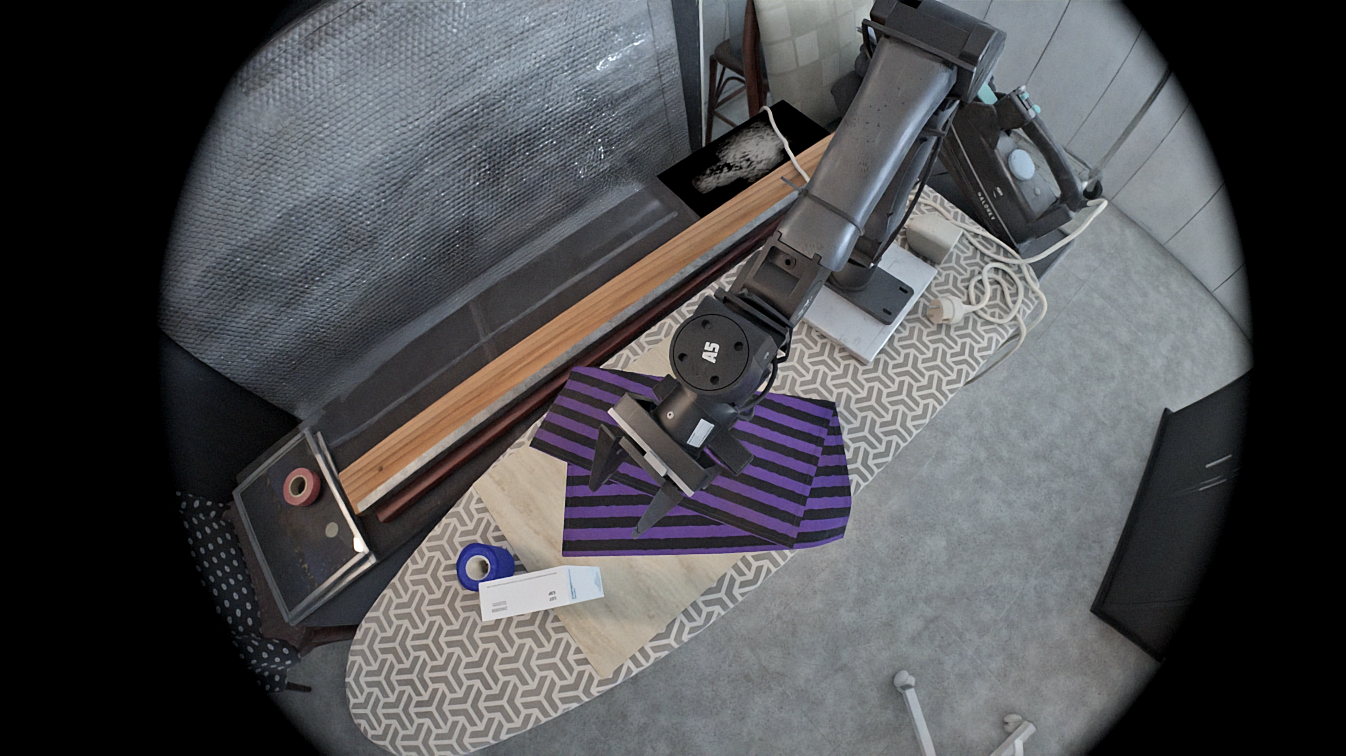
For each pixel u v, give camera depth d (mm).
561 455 631
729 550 580
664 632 546
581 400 662
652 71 964
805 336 701
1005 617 1273
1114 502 1391
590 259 928
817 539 590
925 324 706
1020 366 1593
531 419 797
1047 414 1519
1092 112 1730
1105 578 1289
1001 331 699
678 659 1259
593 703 1213
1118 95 1598
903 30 313
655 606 556
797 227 372
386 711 504
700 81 1177
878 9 315
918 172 486
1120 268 1758
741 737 1175
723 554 579
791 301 383
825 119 1328
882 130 336
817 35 1129
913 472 1455
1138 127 1606
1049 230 739
